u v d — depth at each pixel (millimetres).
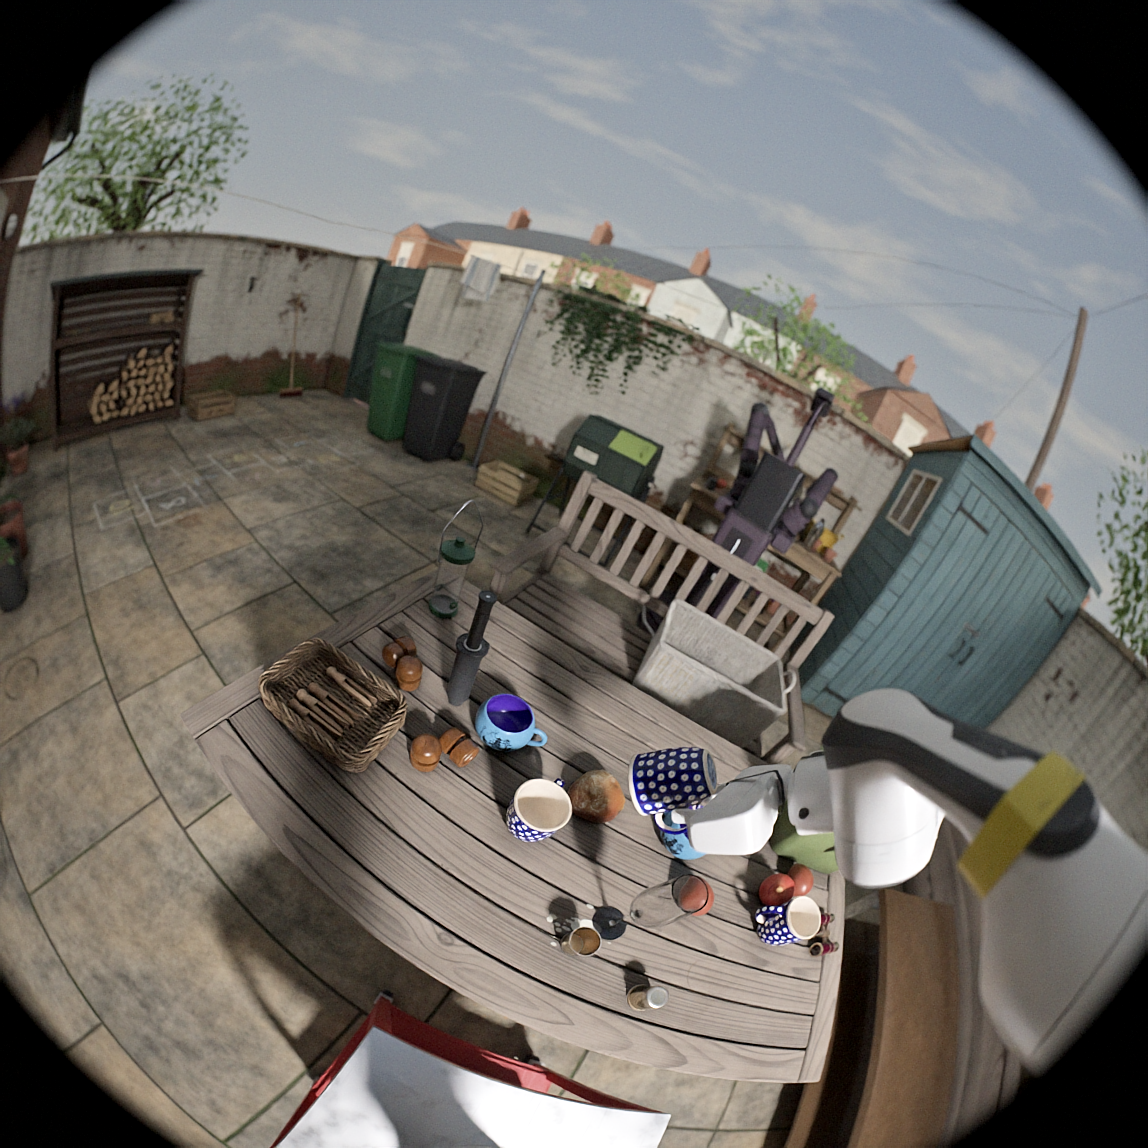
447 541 850
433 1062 214
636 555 3438
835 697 2318
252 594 1531
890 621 2002
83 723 632
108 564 1144
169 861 554
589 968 383
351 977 584
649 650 1457
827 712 2381
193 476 1983
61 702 601
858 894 1191
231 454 2390
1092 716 791
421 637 828
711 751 845
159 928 370
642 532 3435
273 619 1486
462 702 725
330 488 2538
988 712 1750
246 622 1399
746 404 2699
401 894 403
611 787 618
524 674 856
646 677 1321
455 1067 216
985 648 1690
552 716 788
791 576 3000
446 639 854
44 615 723
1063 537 1134
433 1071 201
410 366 3209
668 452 3099
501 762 655
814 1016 301
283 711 507
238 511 1930
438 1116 134
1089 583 1042
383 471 3045
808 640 1455
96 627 908
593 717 822
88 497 1312
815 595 2437
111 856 419
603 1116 170
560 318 3024
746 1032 291
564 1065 511
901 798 190
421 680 738
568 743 742
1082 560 1062
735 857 609
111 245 967
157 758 768
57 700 590
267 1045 276
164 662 1036
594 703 857
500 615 991
